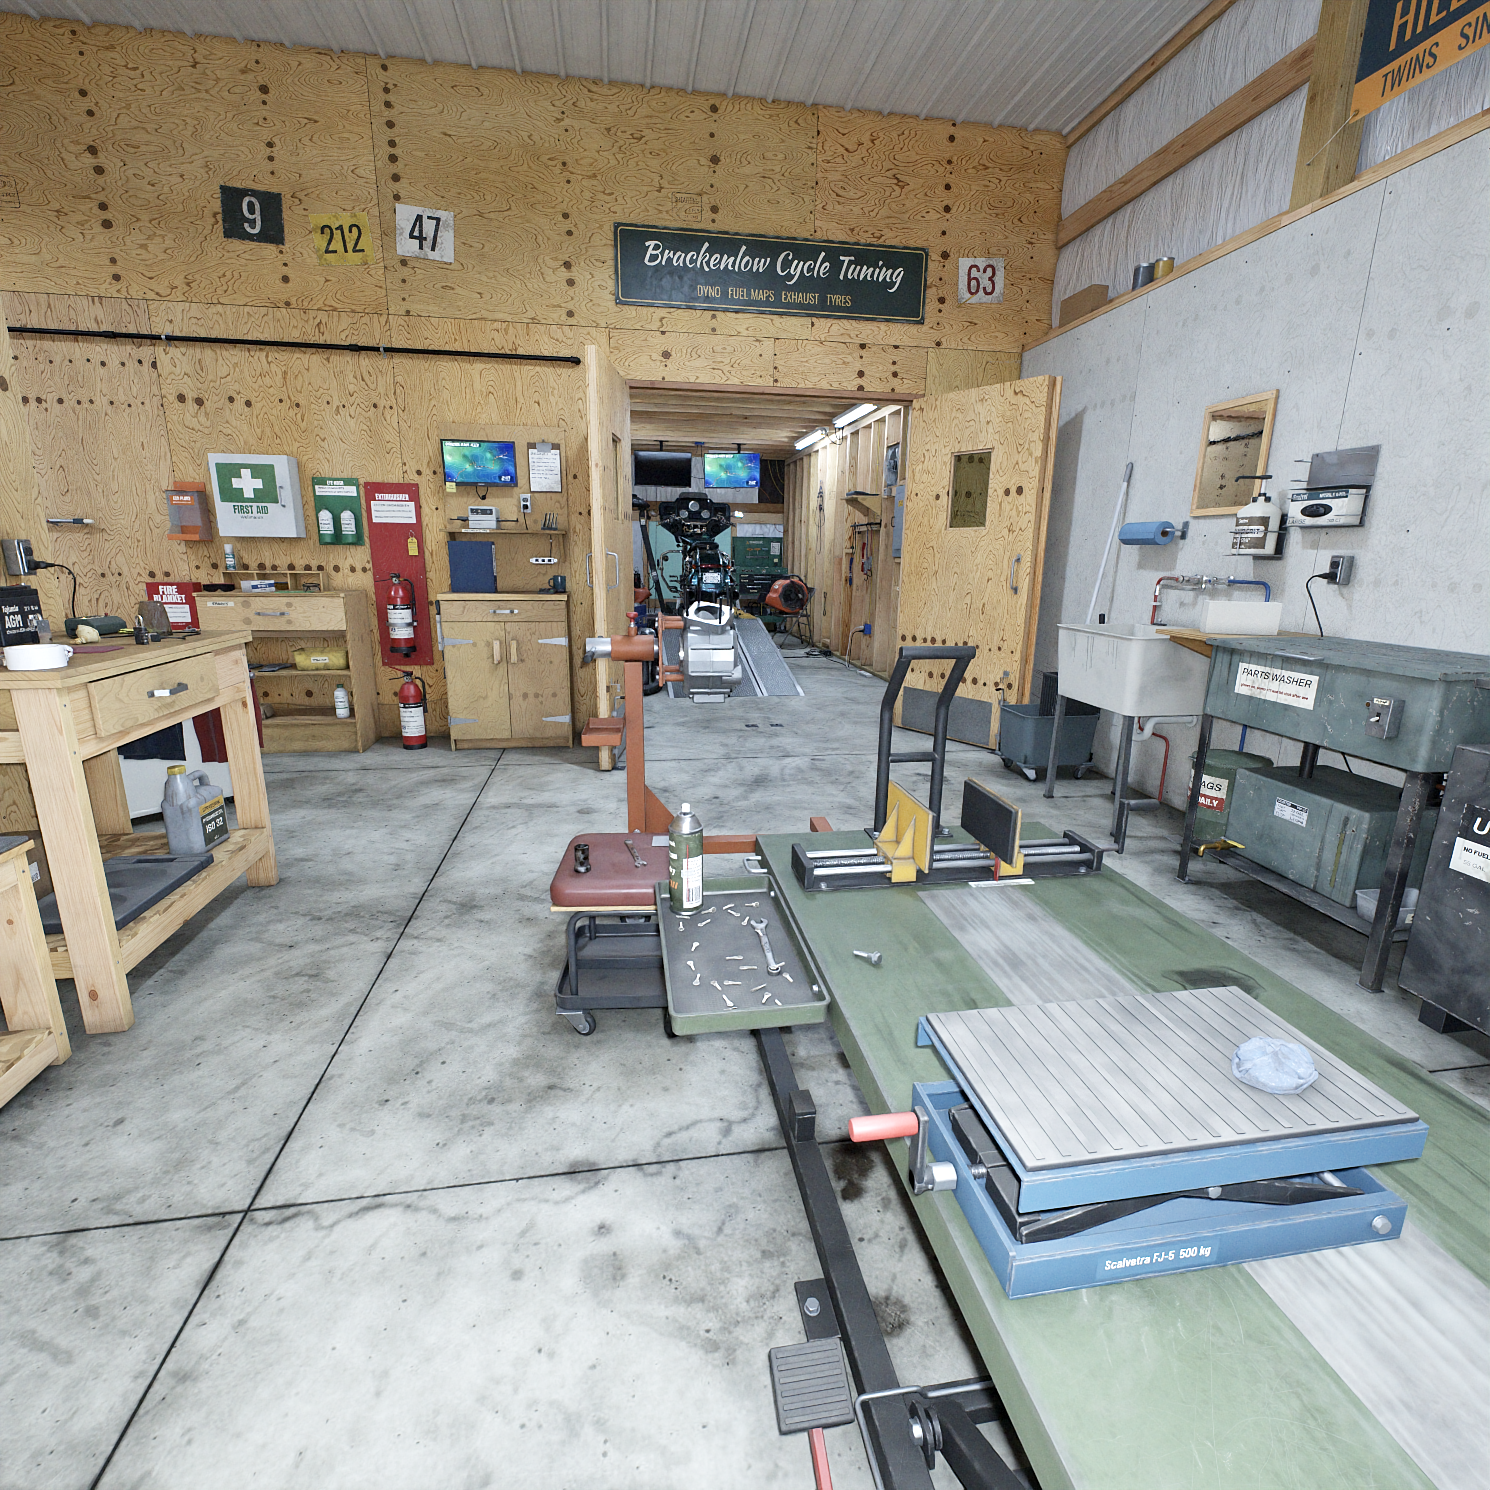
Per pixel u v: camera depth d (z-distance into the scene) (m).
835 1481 0.997
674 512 9.545
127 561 4.372
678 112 4.293
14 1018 1.728
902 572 5.214
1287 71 3.143
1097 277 4.423
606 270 4.421
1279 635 2.843
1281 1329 0.641
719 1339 1.175
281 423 4.335
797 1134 1.480
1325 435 2.846
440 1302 1.226
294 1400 1.083
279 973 2.162
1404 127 2.718
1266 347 3.092
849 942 1.267
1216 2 3.496
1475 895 1.850
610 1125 1.609
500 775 4.073
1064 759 4.090
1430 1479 0.537
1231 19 3.445
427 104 4.092
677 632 7.837
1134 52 3.903
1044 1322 0.644
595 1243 1.335
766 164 4.427
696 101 4.294
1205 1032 0.817
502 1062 1.801
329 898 2.625
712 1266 1.295
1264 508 2.994
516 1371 1.125
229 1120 1.608
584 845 1.875
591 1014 1.908
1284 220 2.988
